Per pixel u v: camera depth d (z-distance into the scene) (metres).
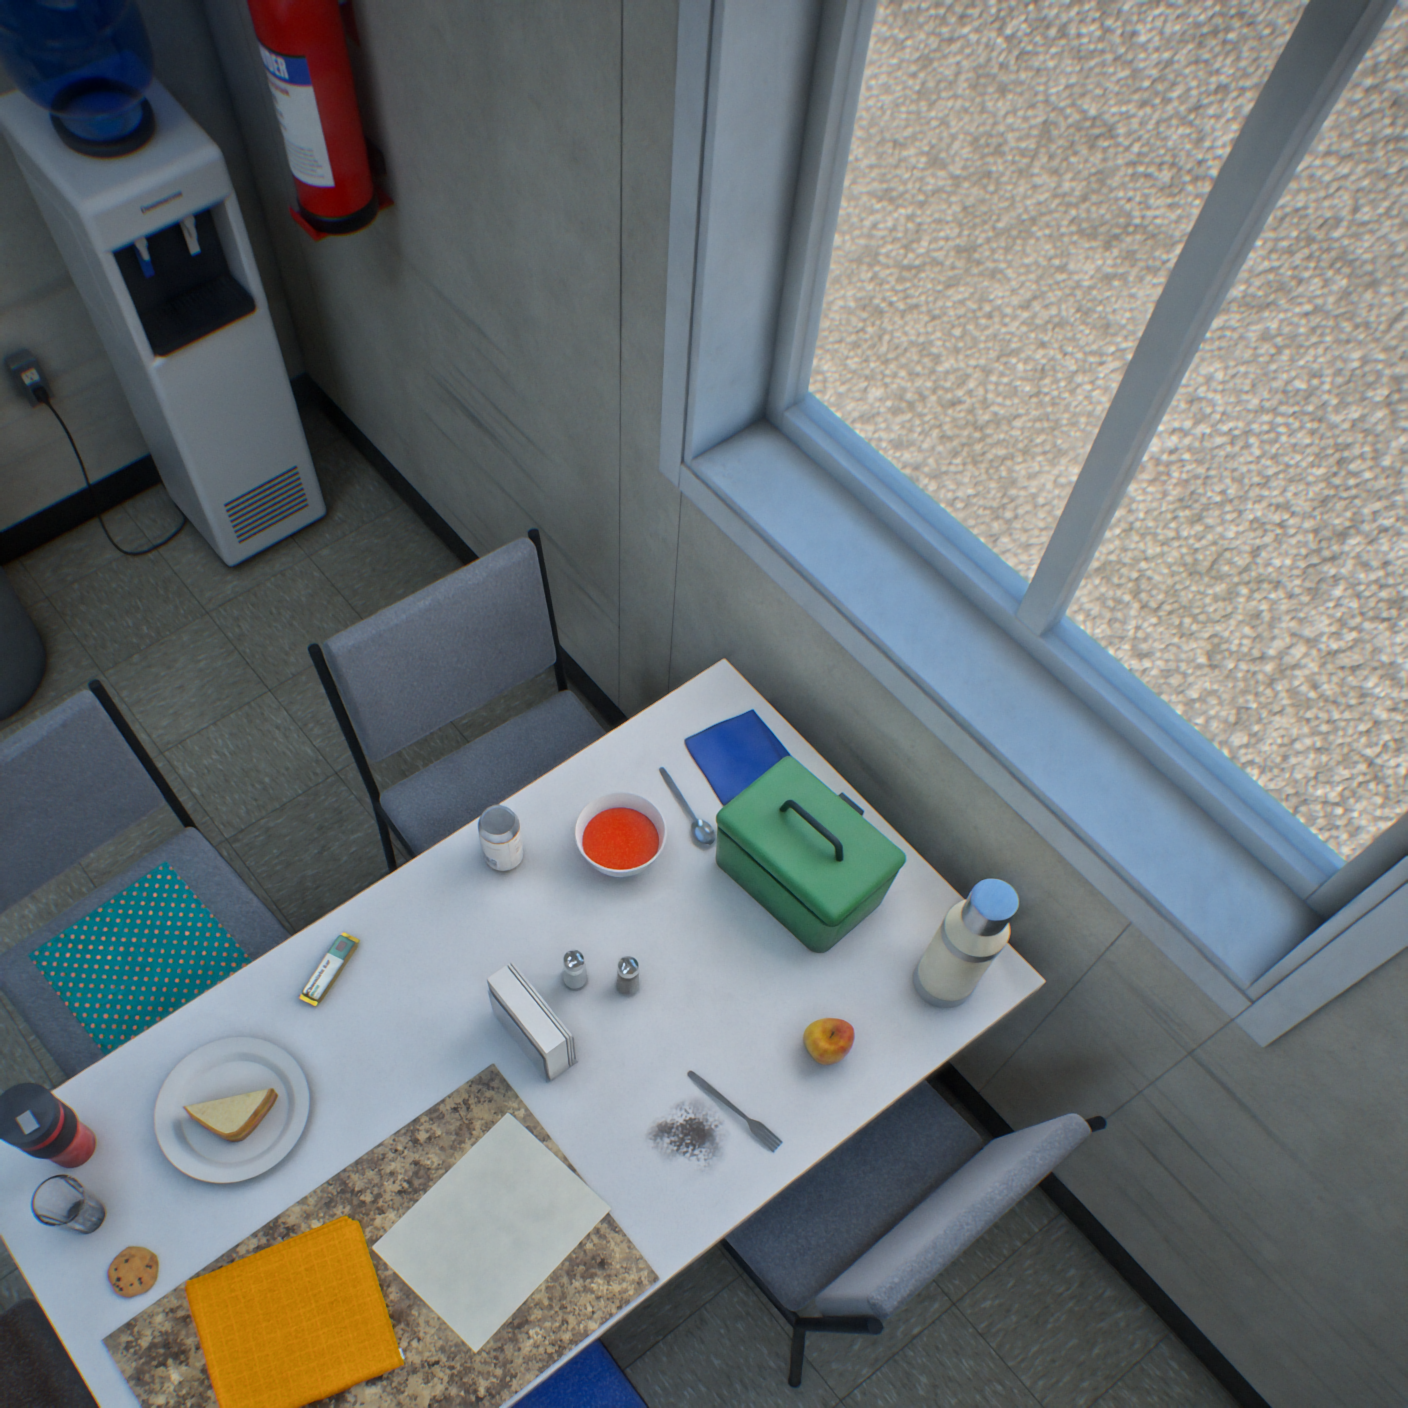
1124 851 1.739
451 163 2.097
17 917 2.809
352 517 3.275
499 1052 1.896
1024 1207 2.548
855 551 1.952
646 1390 2.405
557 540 2.648
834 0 1.491
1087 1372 2.419
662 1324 2.454
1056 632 1.840
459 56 1.901
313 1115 1.856
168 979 2.230
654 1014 1.921
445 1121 1.849
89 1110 1.859
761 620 2.145
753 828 1.880
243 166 2.825
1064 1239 2.522
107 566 3.210
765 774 1.921
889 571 1.936
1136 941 1.808
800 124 1.620
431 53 1.960
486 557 2.166
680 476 2.074
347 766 2.969
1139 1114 2.080
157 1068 1.885
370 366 2.941
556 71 1.728
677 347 1.863
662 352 1.916
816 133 1.616
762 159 1.623
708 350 1.847
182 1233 1.786
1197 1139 1.980
